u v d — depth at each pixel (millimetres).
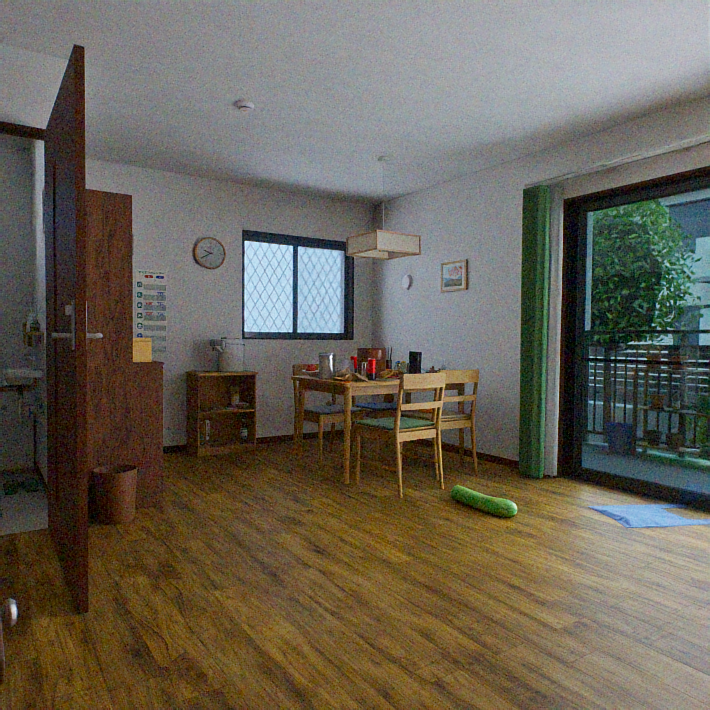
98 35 2676
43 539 2815
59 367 2430
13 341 4288
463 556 2641
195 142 4133
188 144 4177
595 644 1886
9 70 2778
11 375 3546
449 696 1605
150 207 4797
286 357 5537
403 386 3569
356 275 5949
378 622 2020
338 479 4065
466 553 2679
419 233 5409
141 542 2786
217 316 5146
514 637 1926
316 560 2579
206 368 5107
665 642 1902
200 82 3160
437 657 1801
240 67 2980
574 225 4139
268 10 2459
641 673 1724
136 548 2706
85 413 2033
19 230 4286
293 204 5524
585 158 3931
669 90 3209
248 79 3118
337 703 1569
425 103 3415
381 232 4209
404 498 3594
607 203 3888
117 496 3033
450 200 5052
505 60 2881
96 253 3159
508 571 2475
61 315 2352
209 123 3764
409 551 2698
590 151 3899
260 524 3070
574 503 3517
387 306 5844
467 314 4893
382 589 2286
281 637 1913
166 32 2644
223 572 2438
